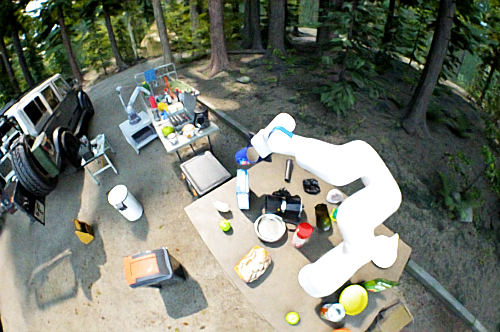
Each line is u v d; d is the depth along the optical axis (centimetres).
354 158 32.2
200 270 144.8
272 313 54.8
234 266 70.7
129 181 223.6
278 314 54.3
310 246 76.4
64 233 147.2
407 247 67.2
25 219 138.3
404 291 106.3
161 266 106.0
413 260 120.6
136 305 109.1
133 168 242.7
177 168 242.3
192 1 555.8
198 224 86.0
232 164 246.7
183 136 174.0
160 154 264.9
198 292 128.7
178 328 100.3
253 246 77.9
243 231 83.6
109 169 241.1
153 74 312.6
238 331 103.3
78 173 233.0
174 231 173.8
